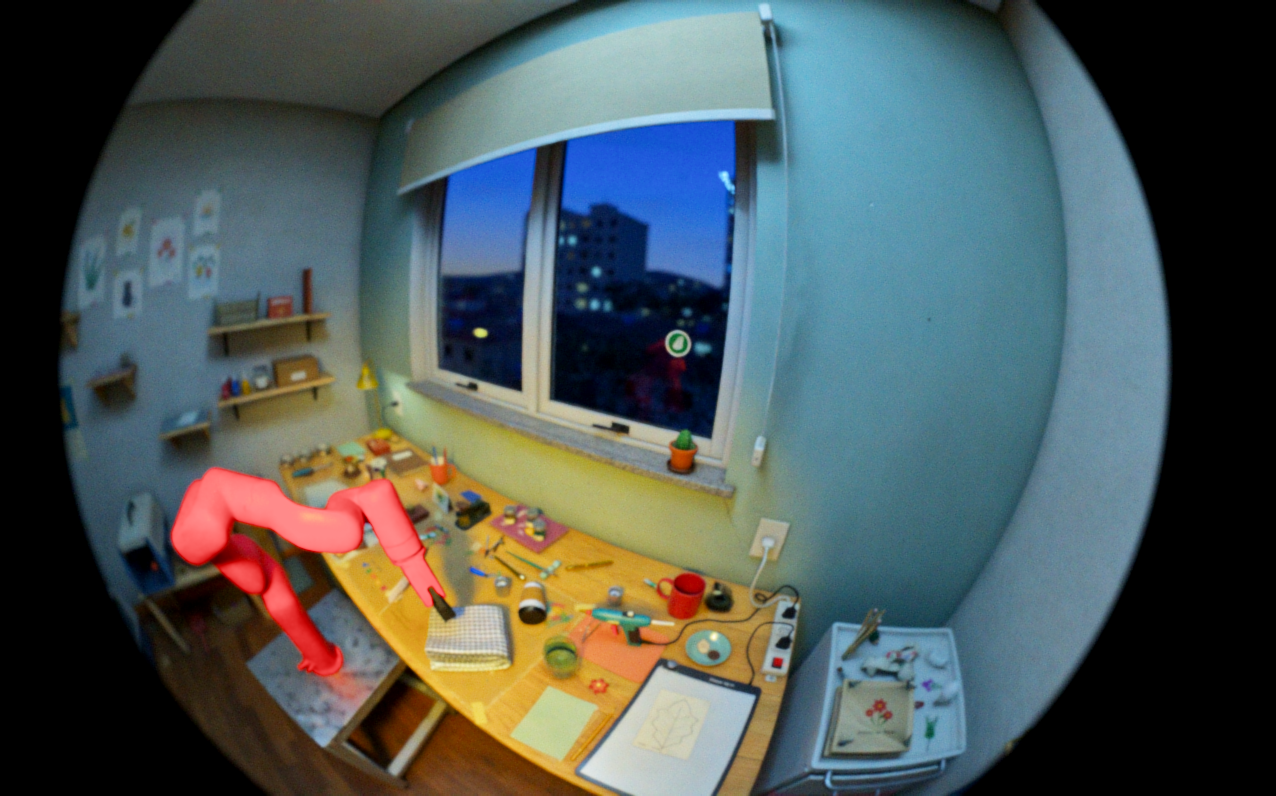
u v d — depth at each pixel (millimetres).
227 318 824
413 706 704
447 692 409
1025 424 388
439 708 669
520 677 489
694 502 838
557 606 709
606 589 782
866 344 597
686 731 371
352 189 1388
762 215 659
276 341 1179
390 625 531
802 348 667
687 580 740
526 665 523
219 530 226
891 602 587
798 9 466
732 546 804
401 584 666
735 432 764
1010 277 384
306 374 1239
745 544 786
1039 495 313
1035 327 357
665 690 474
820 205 594
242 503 290
